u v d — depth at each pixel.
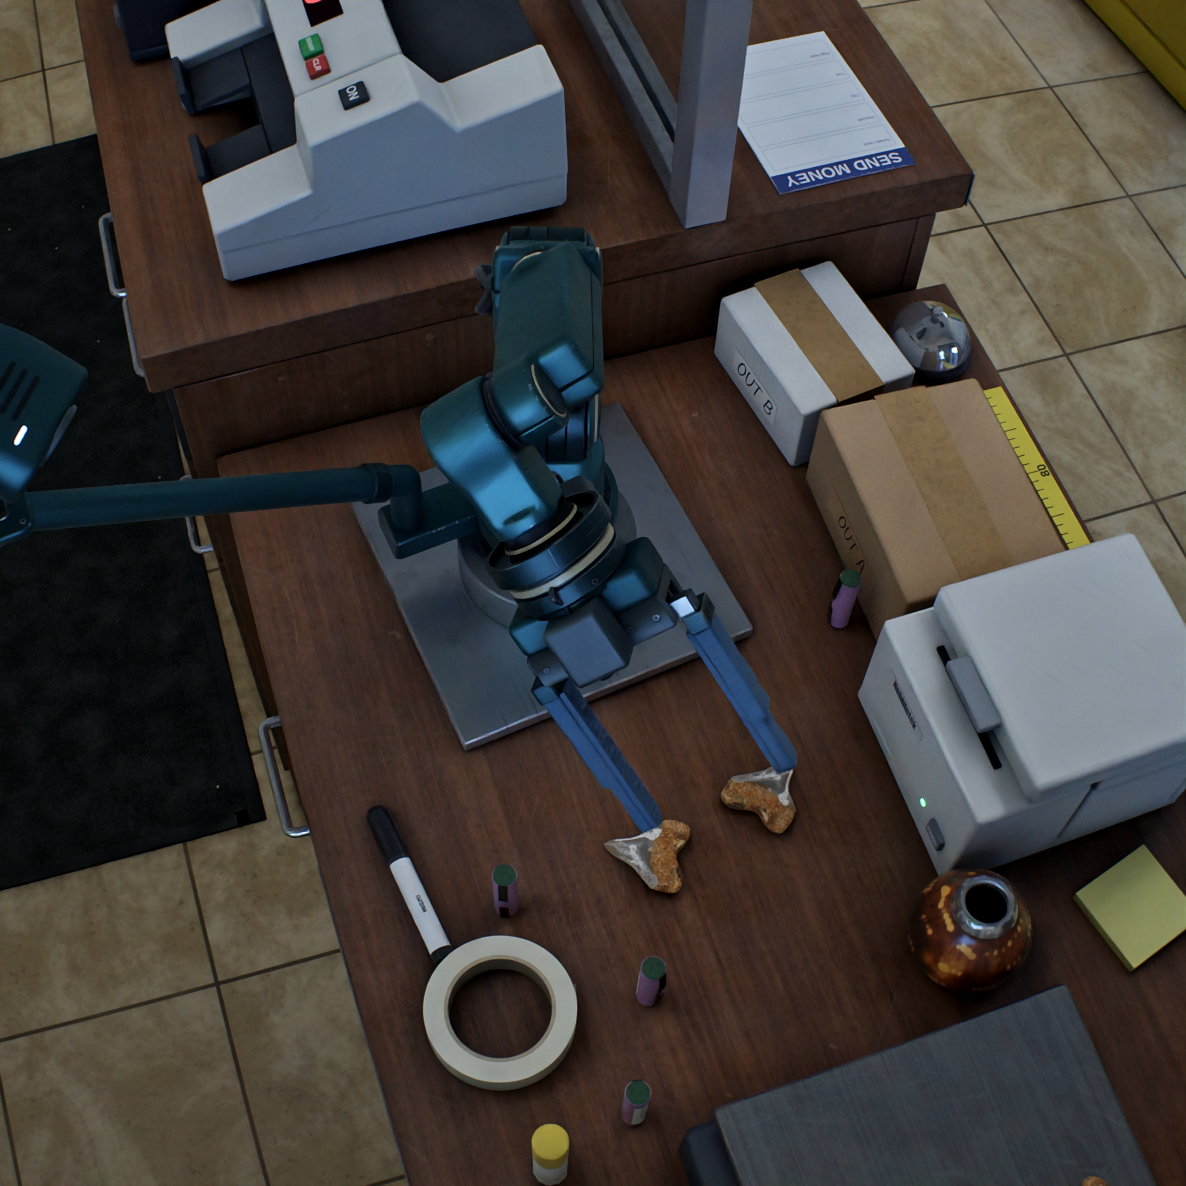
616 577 0.811
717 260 1.437
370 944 1.194
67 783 2.111
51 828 2.075
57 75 2.876
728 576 1.377
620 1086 1.142
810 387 1.387
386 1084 1.137
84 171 2.729
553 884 1.225
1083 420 2.498
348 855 1.232
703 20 1.192
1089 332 2.598
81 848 2.062
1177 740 1.133
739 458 1.444
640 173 1.423
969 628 1.176
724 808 1.263
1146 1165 1.056
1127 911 1.211
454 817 1.252
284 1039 1.943
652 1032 1.165
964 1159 1.057
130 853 2.063
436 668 1.304
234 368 1.346
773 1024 1.170
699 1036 1.164
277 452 1.433
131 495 1.060
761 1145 1.061
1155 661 1.165
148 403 2.456
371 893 1.216
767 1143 1.062
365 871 1.226
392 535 1.266
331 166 1.258
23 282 2.587
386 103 1.235
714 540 1.396
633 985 1.184
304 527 1.391
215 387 1.358
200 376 1.340
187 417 1.377
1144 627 1.180
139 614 2.255
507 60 1.298
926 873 1.237
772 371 1.399
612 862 1.236
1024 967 1.196
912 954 1.169
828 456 1.355
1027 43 2.998
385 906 1.211
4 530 0.978
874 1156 1.058
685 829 1.240
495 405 0.785
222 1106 1.893
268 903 2.038
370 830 1.244
